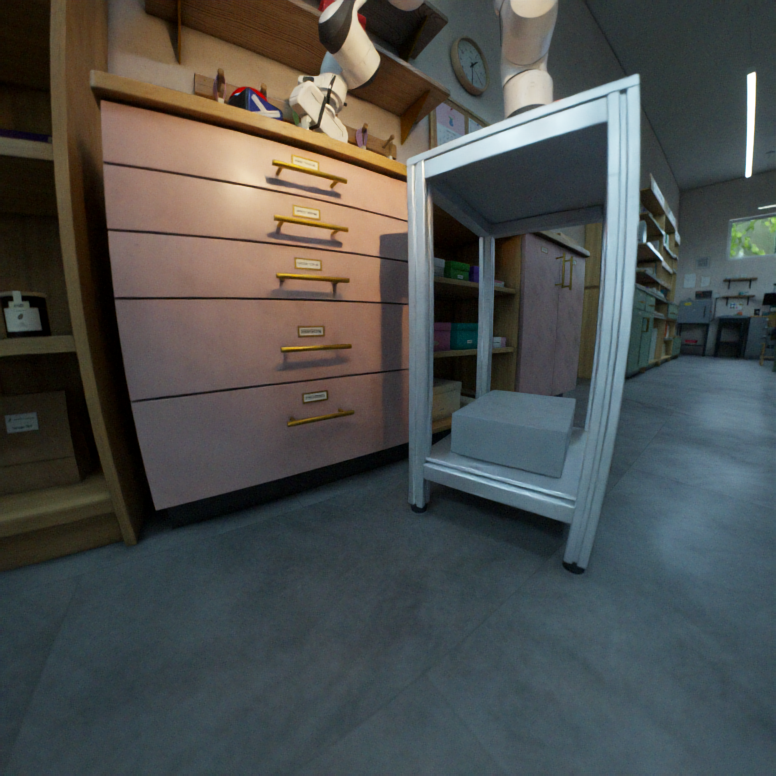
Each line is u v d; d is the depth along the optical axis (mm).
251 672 322
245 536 591
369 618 406
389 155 1048
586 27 1980
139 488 645
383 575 491
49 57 448
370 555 542
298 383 657
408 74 894
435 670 327
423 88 958
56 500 492
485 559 518
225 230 521
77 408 678
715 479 712
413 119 1056
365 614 413
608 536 546
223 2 613
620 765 212
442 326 989
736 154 3602
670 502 634
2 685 260
